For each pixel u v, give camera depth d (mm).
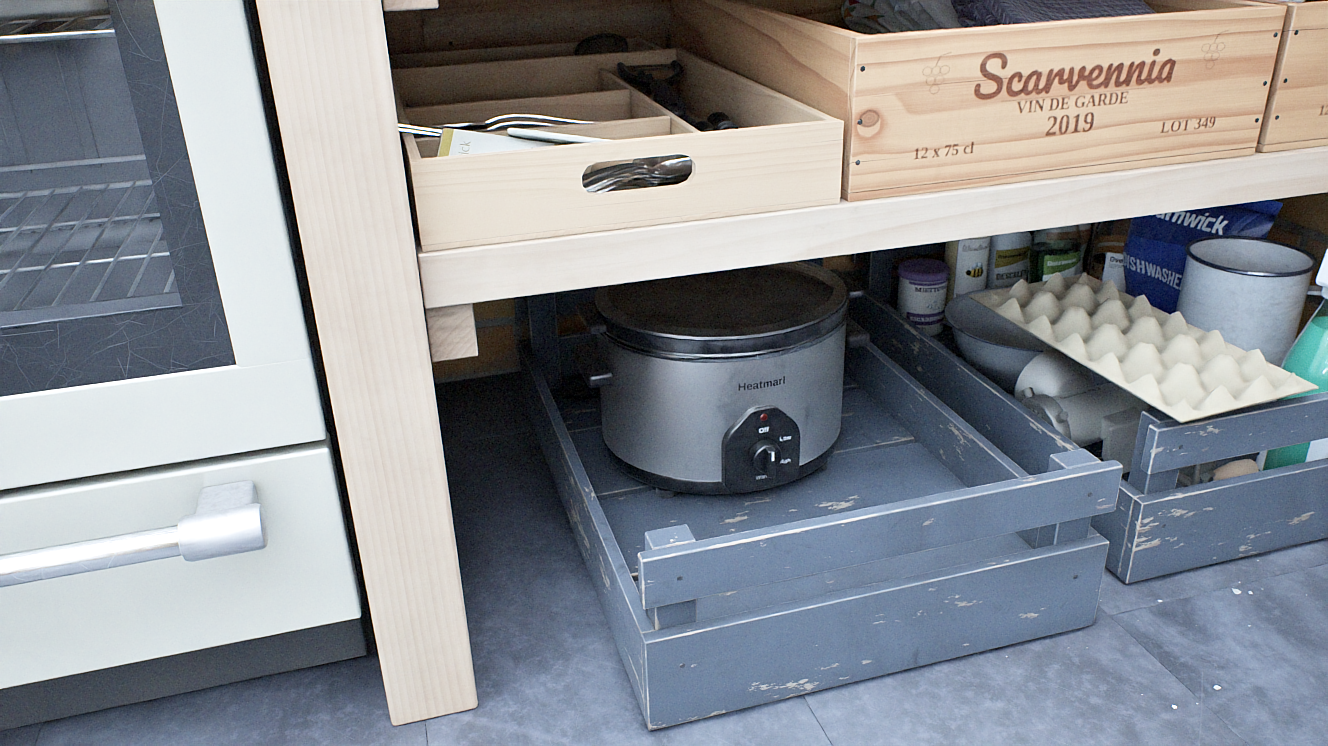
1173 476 942
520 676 886
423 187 687
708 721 833
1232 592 961
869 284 1418
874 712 837
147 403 684
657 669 793
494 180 699
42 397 663
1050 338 1020
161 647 760
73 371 664
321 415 723
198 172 635
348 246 667
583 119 963
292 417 716
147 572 733
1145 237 1280
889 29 1059
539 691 869
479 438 1268
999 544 977
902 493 1061
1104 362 960
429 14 1214
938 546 823
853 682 868
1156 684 856
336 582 779
